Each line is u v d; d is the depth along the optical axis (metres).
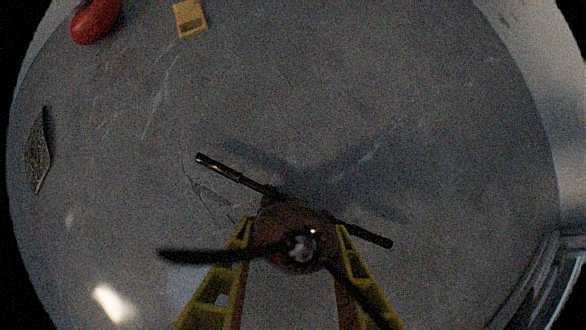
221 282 0.070
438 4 0.189
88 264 0.105
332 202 0.139
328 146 0.144
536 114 0.197
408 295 0.136
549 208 0.180
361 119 0.150
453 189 0.153
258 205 0.133
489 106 0.175
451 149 0.158
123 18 0.137
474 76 0.178
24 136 0.098
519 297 0.136
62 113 0.116
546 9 0.088
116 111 0.127
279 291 0.126
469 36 0.189
